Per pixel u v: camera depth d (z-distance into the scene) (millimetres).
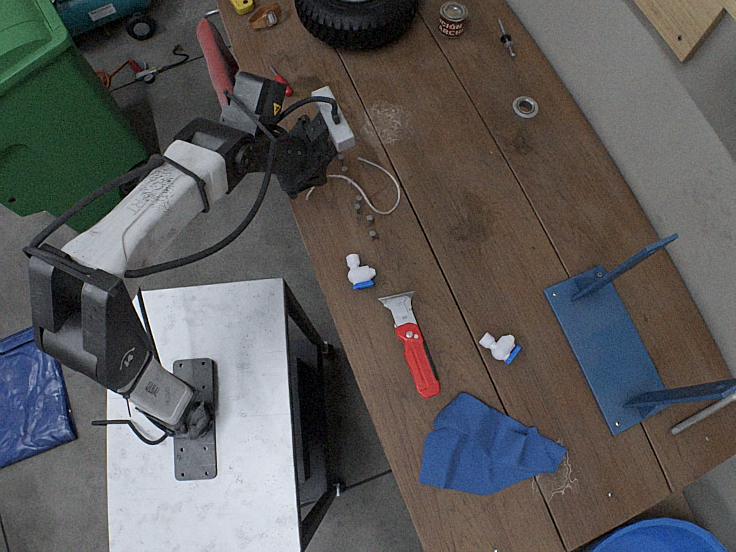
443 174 853
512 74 921
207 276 1693
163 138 1874
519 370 746
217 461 750
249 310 827
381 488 1473
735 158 597
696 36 560
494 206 833
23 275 1702
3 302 1669
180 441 750
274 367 797
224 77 972
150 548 706
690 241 743
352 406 1552
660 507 897
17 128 1195
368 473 1487
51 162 1369
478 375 745
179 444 749
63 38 1082
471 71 924
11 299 1673
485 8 977
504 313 775
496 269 798
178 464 739
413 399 735
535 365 748
